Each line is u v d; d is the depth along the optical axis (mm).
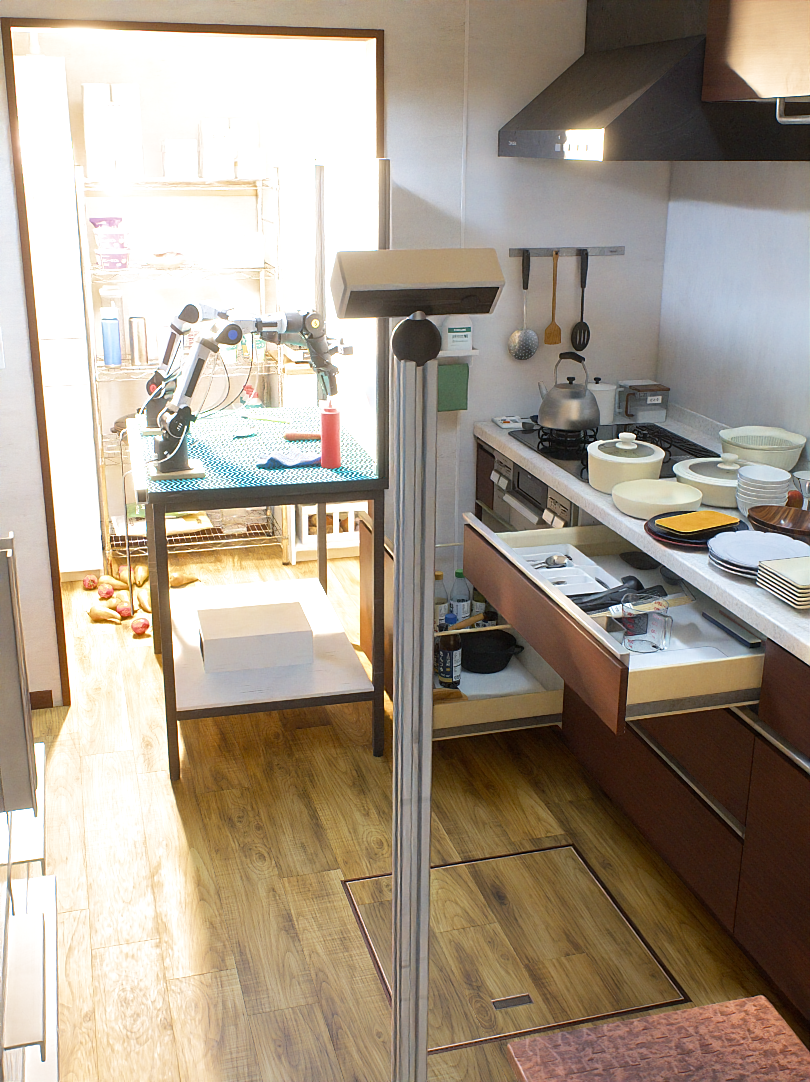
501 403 3914
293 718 3737
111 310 4652
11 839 1369
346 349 3355
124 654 4193
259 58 4850
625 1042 2063
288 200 5052
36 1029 1092
